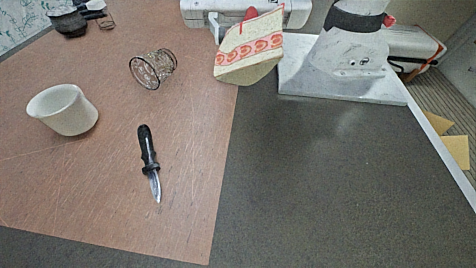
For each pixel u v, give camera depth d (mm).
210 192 289
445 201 280
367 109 403
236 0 243
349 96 409
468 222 261
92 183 296
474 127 1470
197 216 267
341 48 407
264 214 270
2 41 545
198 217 267
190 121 379
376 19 358
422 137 357
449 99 1679
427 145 345
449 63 1876
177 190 291
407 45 1575
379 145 345
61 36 616
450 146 1123
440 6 1684
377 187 294
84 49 560
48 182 296
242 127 370
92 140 349
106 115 389
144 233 253
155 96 425
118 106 405
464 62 1735
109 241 246
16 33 576
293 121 381
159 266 230
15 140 348
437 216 266
